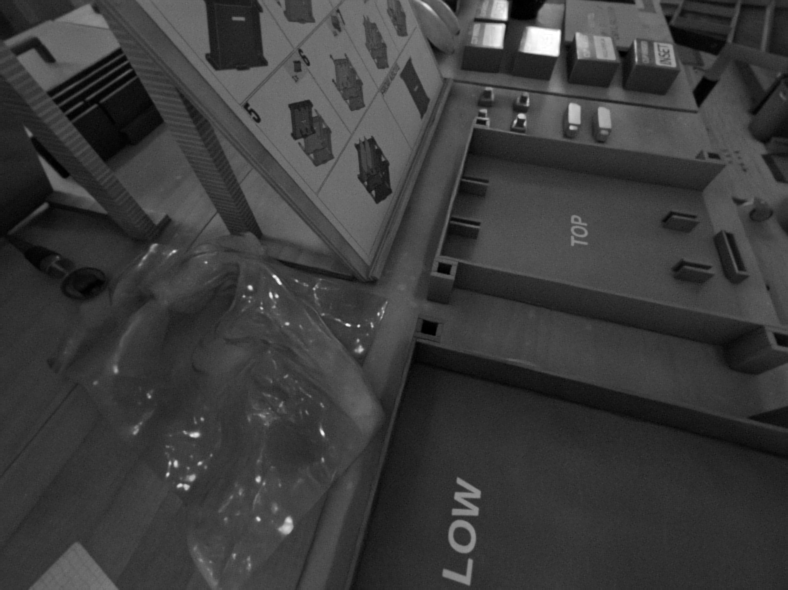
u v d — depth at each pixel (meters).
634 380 0.323
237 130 0.260
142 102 0.522
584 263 0.394
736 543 0.249
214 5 0.255
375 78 0.423
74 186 0.464
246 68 0.272
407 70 0.493
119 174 0.479
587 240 0.414
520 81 0.633
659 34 0.746
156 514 0.259
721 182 0.480
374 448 0.288
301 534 0.252
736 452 0.282
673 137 0.538
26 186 0.402
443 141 0.529
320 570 0.244
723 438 0.285
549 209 0.443
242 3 0.275
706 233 0.421
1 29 1.868
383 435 0.294
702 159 0.440
